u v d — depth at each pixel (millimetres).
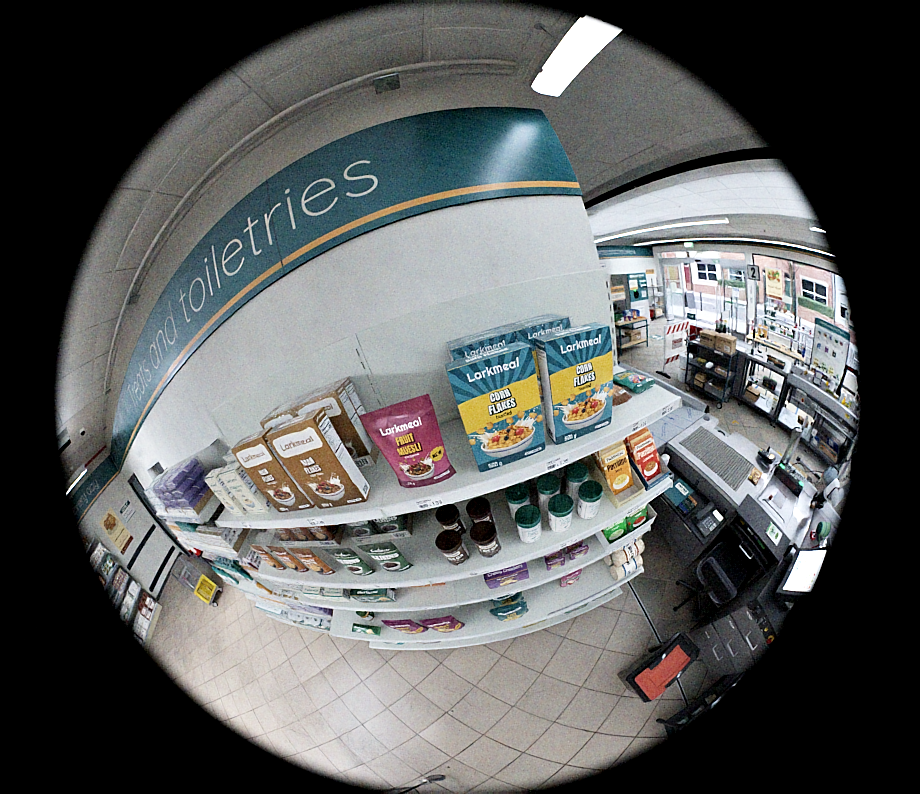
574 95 334
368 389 809
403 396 834
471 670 852
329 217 544
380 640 798
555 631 990
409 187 540
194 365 646
